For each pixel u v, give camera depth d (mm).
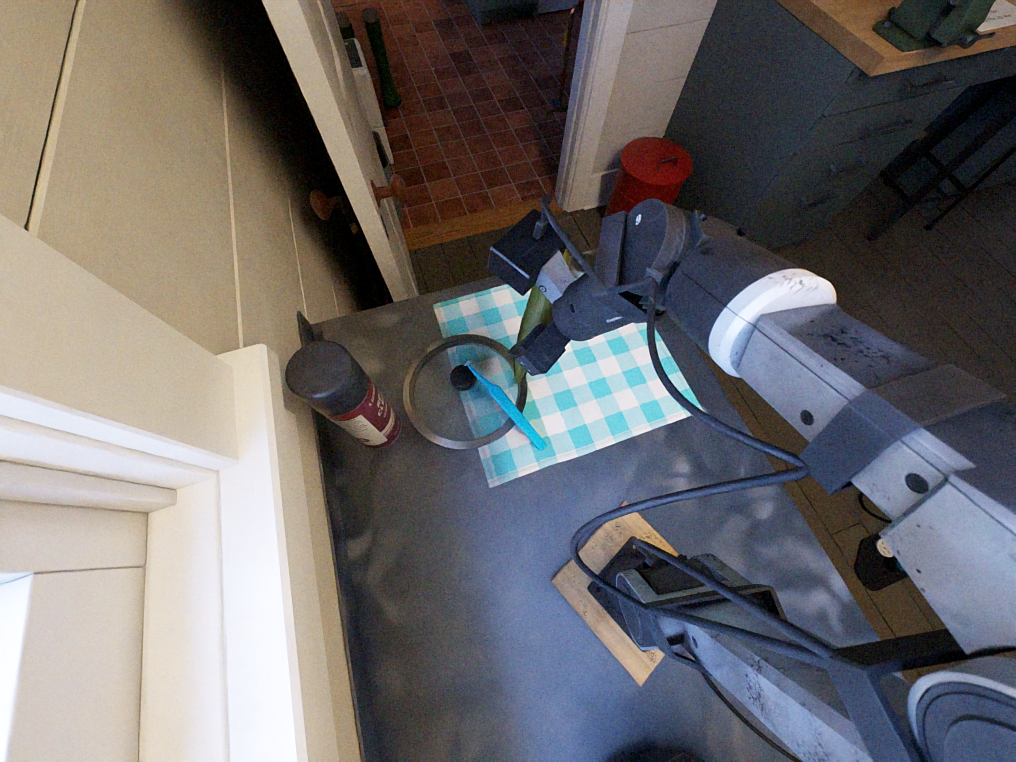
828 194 1507
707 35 1403
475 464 522
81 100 270
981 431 112
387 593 457
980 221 1998
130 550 255
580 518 495
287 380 353
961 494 100
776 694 189
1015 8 1058
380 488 507
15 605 193
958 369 129
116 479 238
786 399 158
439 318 617
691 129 1601
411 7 2811
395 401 558
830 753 161
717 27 1356
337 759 304
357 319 615
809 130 1176
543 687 422
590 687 423
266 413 309
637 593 313
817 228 1735
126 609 241
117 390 204
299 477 387
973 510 98
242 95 640
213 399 283
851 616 455
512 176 2086
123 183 286
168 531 271
